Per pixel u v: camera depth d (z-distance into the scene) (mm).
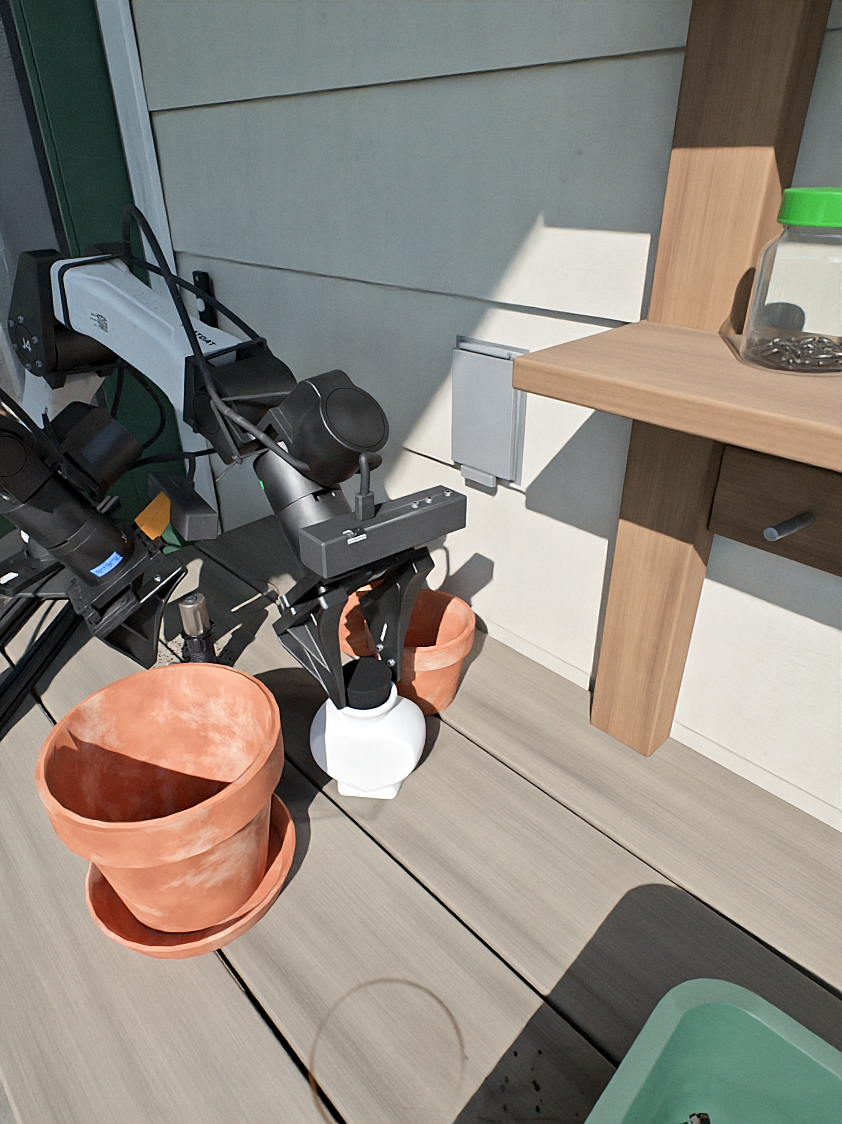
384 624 581
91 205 1037
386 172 699
